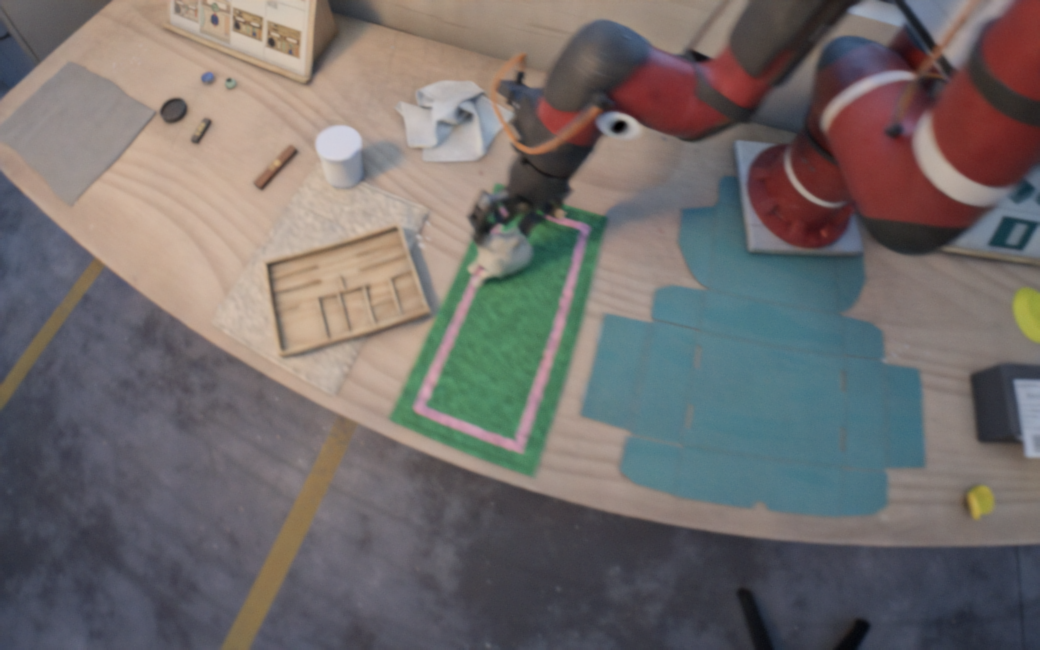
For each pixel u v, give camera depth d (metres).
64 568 0.584
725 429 0.485
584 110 0.480
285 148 0.828
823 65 0.542
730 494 0.419
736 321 0.601
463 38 1.046
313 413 1.040
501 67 0.999
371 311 0.607
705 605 0.657
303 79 0.934
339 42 1.040
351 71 0.978
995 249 0.610
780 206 0.702
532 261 0.687
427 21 1.052
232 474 0.882
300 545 0.772
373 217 0.735
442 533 0.829
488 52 1.047
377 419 0.507
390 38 1.054
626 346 0.585
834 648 0.510
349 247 0.688
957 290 0.581
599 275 0.672
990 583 0.505
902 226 0.366
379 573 0.741
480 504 0.889
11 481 0.703
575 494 0.439
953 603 0.503
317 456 0.953
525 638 0.631
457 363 0.568
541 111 0.522
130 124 0.833
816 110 0.554
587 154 0.519
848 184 0.459
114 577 0.607
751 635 0.569
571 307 0.631
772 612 0.614
